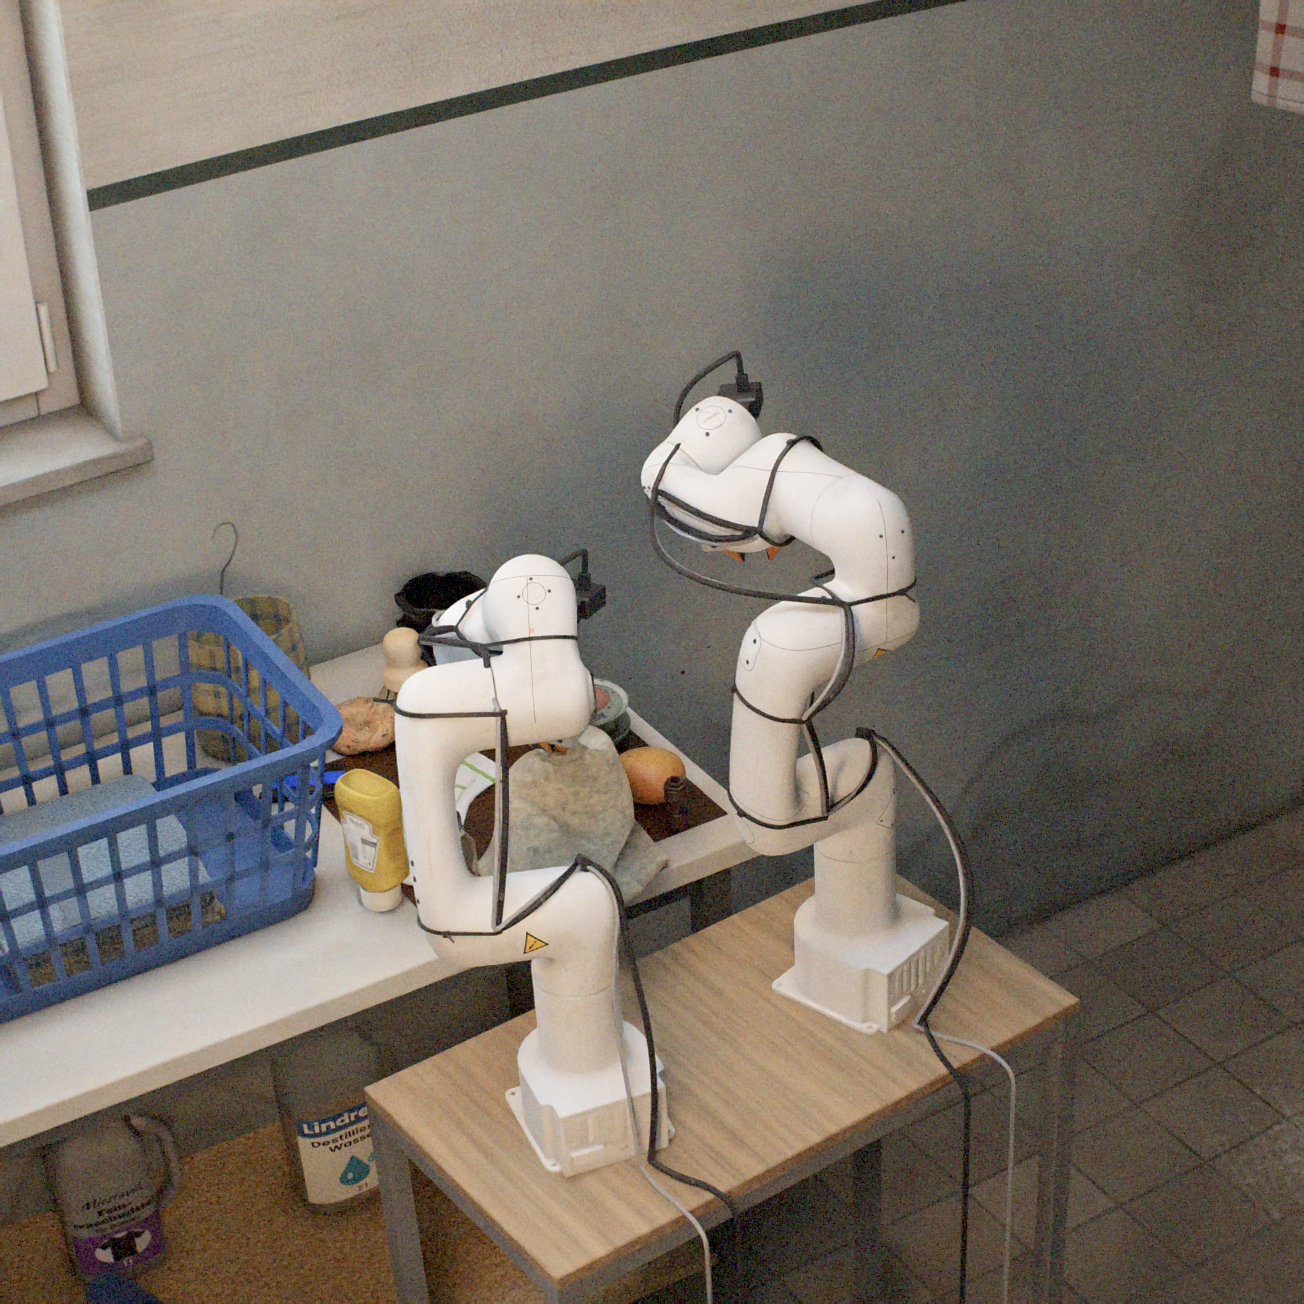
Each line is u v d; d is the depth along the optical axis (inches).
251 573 119.68
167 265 110.91
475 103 115.39
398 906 106.57
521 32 115.04
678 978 105.66
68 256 112.08
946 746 148.28
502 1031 103.27
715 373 128.72
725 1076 100.24
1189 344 145.05
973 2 127.26
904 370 134.96
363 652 124.22
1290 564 157.52
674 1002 104.34
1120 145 136.20
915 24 126.01
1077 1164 139.79
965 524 141.80
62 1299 121.12
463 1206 96.30
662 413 128.07
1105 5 131.67
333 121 112.13
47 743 117.71
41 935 101.28
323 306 115.79
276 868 109.00
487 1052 102.19
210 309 112.90
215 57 107.93
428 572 124.82
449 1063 101.71
